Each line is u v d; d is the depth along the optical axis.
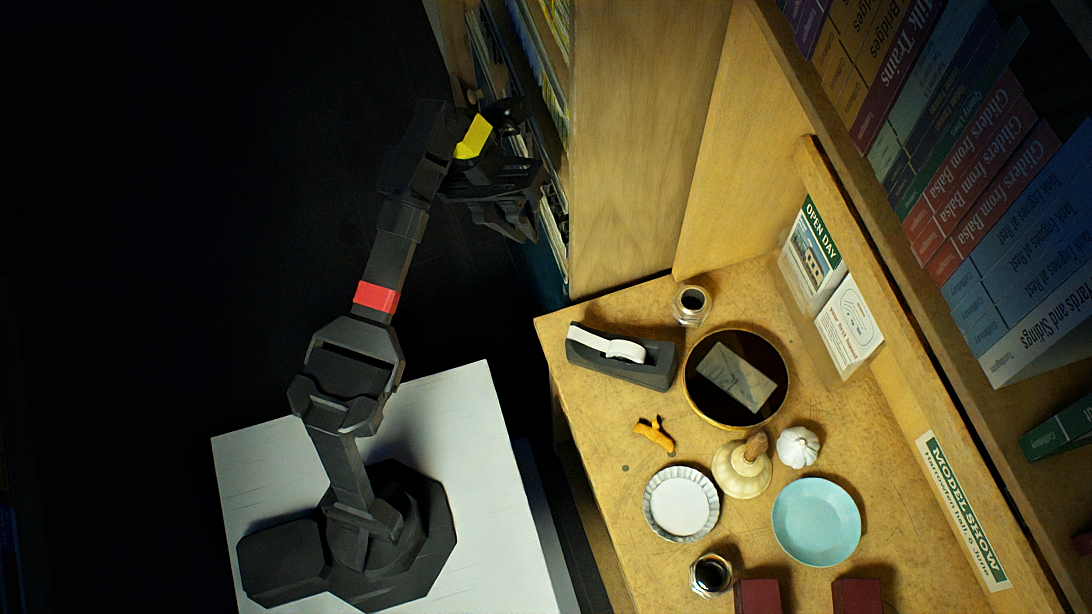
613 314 1.441
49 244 2.400
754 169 1.205
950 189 0.688
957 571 1.281
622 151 1.137
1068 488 0.687
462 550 1.386
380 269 1.055
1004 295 0.667
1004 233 0.645
